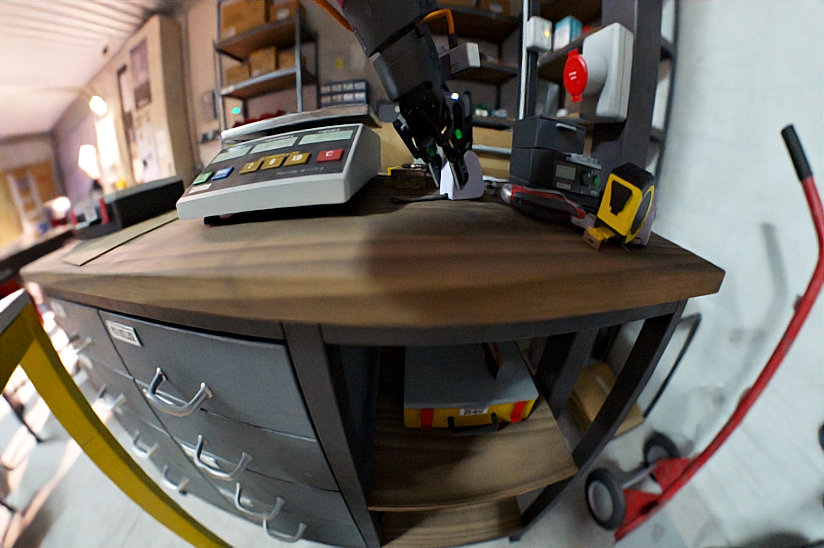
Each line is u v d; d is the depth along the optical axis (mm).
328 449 239
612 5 241
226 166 233
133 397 255
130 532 321
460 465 386
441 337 172
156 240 191
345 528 390
